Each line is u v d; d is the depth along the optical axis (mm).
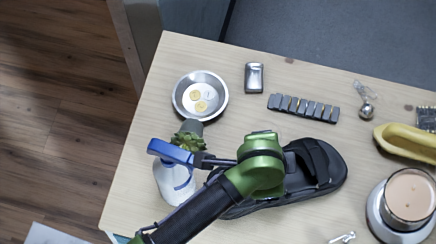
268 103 1622
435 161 1527
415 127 1594
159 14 1801
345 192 1551
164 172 1416
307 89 1635
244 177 1078
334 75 1644
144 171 1586
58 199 2519
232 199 1083
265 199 1232
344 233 1521
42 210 2507
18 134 2608
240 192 1080
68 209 2505
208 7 2303
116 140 2584
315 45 2677
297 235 1524
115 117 2614
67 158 2569
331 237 1519
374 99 1612
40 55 2713
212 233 1534
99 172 2546
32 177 2550
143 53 2015
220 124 1616
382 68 2635
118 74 2671
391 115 1606
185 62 1671
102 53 2703
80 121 2615
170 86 1652
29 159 2573
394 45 2664
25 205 2516
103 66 2685
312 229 1527
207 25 2353
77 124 2611
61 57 2706
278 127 1608
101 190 2524
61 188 2532
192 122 1573
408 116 1603
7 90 2670
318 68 1652
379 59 2647
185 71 1663
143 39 1941
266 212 1544
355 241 1514
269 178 1089
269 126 1609
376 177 1559
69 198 2518
